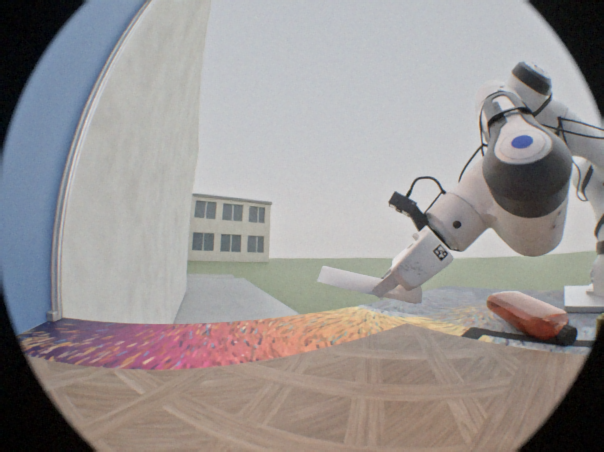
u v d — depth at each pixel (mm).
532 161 137
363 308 557
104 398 121
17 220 164
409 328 377
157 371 196
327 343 330
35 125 173
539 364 155
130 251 981
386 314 489
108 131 588
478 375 180
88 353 184
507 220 197
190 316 2930
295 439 125
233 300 4256
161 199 1684
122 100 635
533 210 152
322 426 141
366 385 203
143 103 871
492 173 180
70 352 168
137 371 184
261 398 179
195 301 3893
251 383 206
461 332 322
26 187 179
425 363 236
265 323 428
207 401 163
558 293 413
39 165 204
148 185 1241
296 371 238
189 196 4345
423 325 388
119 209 804
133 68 638
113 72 498
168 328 341
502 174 166
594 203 287
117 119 637
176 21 919
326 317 481
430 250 233
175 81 1393
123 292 863
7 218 142
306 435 130
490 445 81
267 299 4524
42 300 215
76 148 293
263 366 247
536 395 110
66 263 408
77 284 460
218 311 3359
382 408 160
